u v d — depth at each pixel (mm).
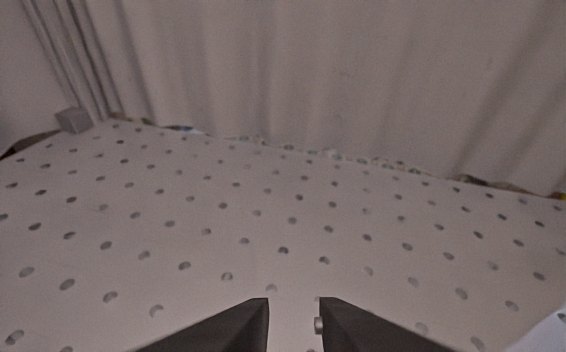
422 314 259
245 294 263
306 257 303
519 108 381
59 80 474
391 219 363
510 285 291
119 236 309
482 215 382
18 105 441
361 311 70
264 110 476
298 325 242
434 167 453
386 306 263
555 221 382
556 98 362
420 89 407
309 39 385
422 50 376
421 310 262
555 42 329
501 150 418
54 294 250
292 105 461
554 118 382
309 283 277
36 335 222
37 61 436
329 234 333
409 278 292
